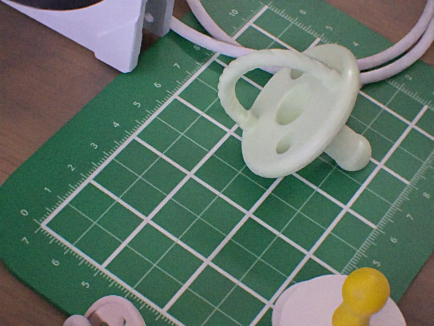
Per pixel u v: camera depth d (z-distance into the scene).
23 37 0.436
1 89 0.419
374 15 0.472
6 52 0.430
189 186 0.402
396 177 0.418
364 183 0.414
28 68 0.427
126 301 0.332
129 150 0.407
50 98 0.420
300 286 0.373
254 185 0.406
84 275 0.374
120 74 0.428
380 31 0.467
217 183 0.405
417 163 0.424
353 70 0.384
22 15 0.442
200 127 0.419
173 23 0.442
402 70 0.449
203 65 0.437
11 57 0.429
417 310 0.388
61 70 0.429
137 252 0.382
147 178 0.401
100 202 0.392
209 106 0.425
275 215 0.400
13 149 0.403
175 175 0.404
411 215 0.409
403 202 0.412
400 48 0.453
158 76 0.430
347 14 0.470
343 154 0.406
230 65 0.388
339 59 0.391
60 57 0.432
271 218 0.399
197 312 0.372
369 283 0.339
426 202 0.414
